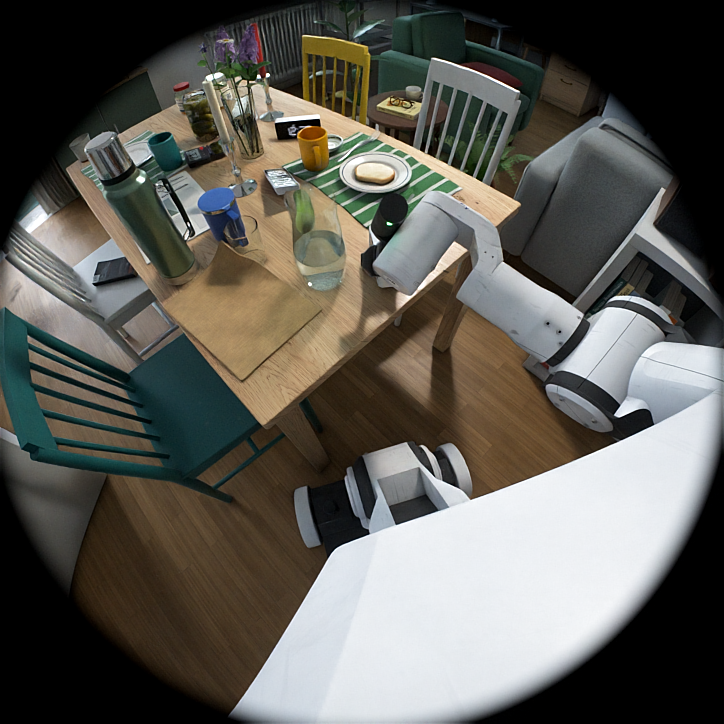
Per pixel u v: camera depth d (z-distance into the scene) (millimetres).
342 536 996
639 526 58
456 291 1128
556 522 67
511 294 347
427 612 55
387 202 366
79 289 1084
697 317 960
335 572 76
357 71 1191
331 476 1242
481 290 359
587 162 1009
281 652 61
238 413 888
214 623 1017
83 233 1964
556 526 66
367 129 1000
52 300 1705
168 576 1085
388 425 1326
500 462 1245
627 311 294
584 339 319
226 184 886
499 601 54
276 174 848
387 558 70
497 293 352
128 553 1118
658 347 265
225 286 706
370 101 1598
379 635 53
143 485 1236
